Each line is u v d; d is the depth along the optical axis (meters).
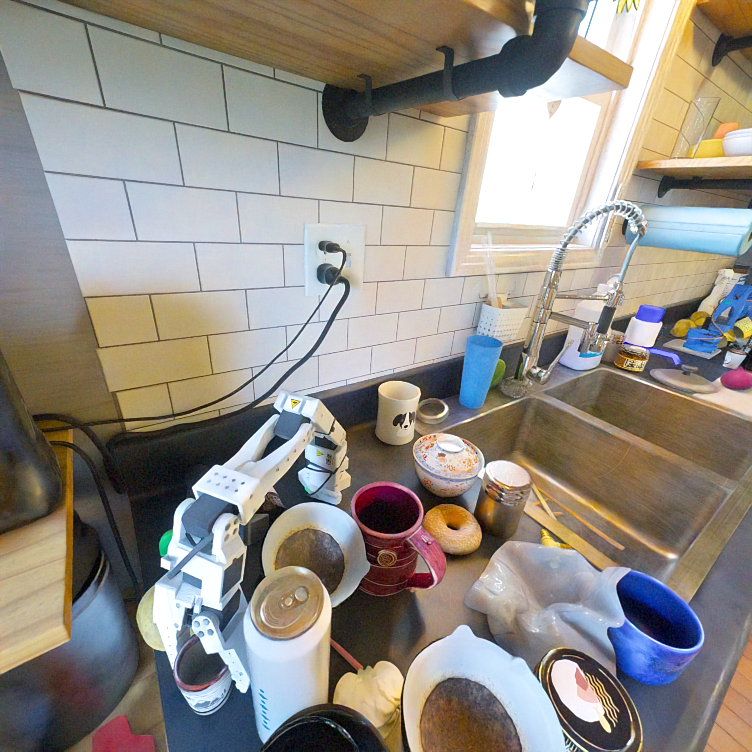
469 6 0.282
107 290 0.456
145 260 0.467
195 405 0.581
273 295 0.584
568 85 0.432
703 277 1.903
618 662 0.397
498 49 0.351
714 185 1.125
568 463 0.947
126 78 0.395
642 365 1.187
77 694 0.439
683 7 0.882
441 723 0.305
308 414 0.413
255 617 0.270
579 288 1.178
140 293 0.478
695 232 1.027
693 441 1.064
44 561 0.300
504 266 0.879
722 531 0.601
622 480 0.849
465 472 0.570
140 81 0.402
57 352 0.455
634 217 0.876
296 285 0.600
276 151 0.504
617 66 0.404
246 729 0.339
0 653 0.244
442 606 0.452
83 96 0.383
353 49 0.380
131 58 0.392
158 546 0.496
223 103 0.450
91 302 0.452
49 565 0.297
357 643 0.408
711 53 1.062
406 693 0.286
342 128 0.538
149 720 0.489
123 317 0.477
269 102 0.477
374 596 0.456
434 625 0.431
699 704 0.387
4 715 0.401
